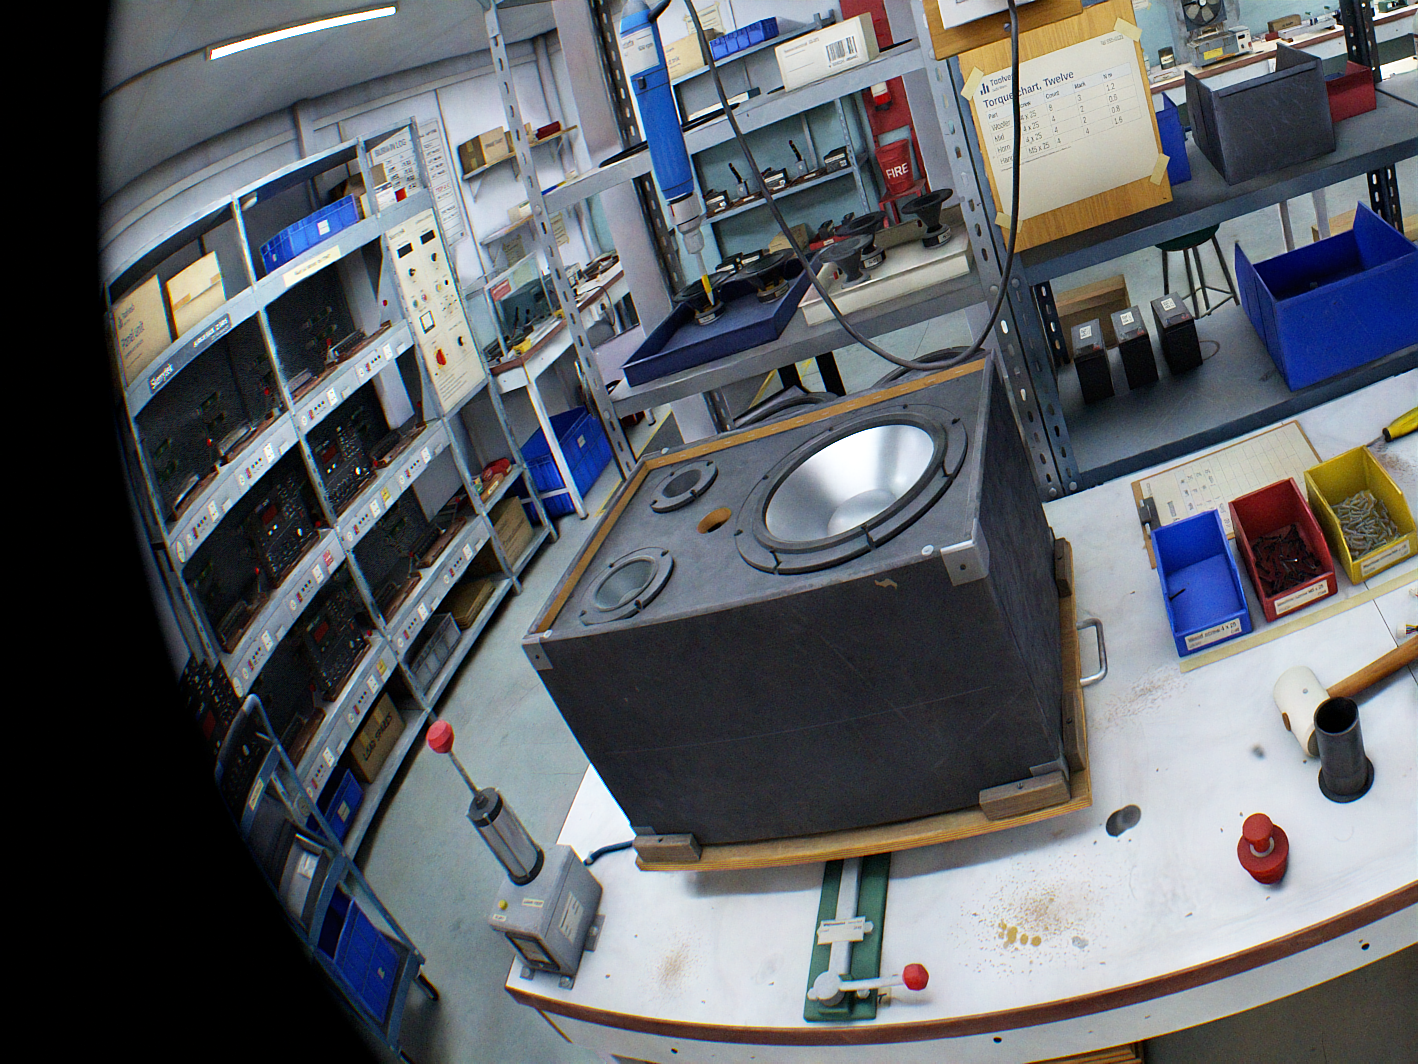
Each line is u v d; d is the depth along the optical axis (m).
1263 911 0.681
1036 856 0.792
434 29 2.881
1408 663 0.902
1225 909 0.693
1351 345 1.526
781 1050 0.611
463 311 3.000
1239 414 1.506
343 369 2.066
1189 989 0.661
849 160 5.188
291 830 0.737
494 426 3.590
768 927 0.714
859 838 0.771
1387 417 1.404
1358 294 1.508
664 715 0.710
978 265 1.353
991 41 0.769
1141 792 0.851
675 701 0.709
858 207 5.472
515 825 0.662
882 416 1.021
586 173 1.320
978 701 0.765
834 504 0.945
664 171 0.730
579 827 0.832
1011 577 0.837
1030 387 1.411
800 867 0.798
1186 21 5.343
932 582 0.729
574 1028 0.575
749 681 0.718
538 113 4.670
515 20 3.807
